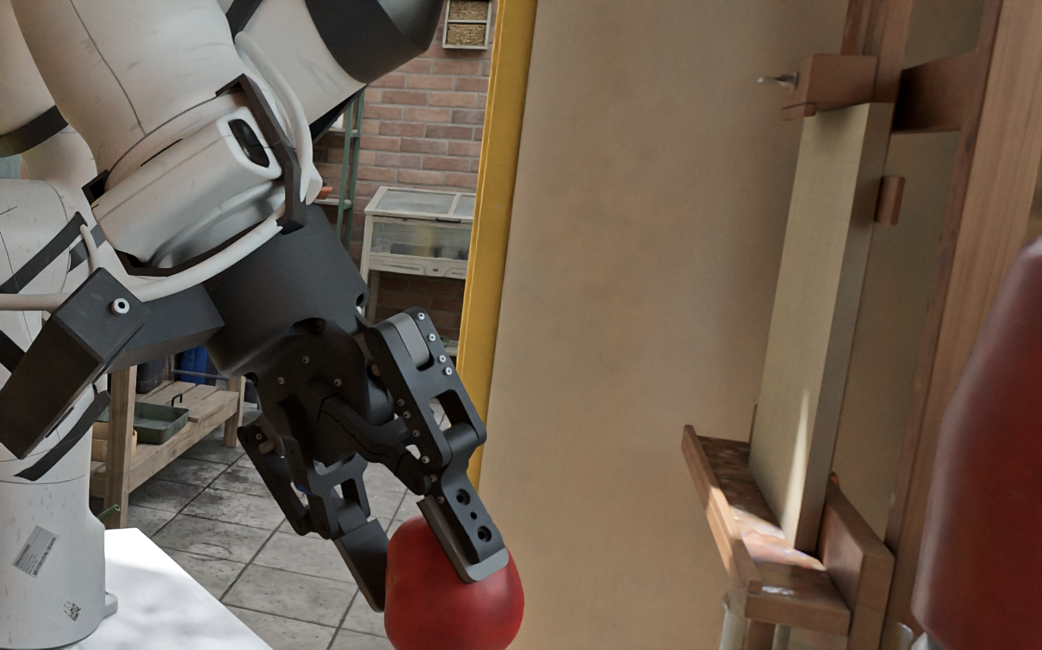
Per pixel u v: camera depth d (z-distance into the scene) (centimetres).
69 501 99.1
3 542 98.1
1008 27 85.2
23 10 53.3
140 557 121.2
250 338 48.5
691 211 155.3
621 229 158.7
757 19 149.4
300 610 293.6
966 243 88.0
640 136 156.2
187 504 372.5
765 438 126.2
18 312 93.2
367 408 47.8
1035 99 85.2
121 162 50.6
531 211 162.5
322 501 52.0
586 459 164.6
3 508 97.7
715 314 156.1
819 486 105.4
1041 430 24.0
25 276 92.7
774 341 128.2
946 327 89.2
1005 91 85.8
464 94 554.3
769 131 150.7
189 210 46.1
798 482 108.0
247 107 48.9
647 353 159.8
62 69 52.0
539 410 166.0
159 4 50.4
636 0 154.1
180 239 49.2
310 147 49.5
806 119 126.3
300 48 55.9
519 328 165.4
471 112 554.3
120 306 41.7
